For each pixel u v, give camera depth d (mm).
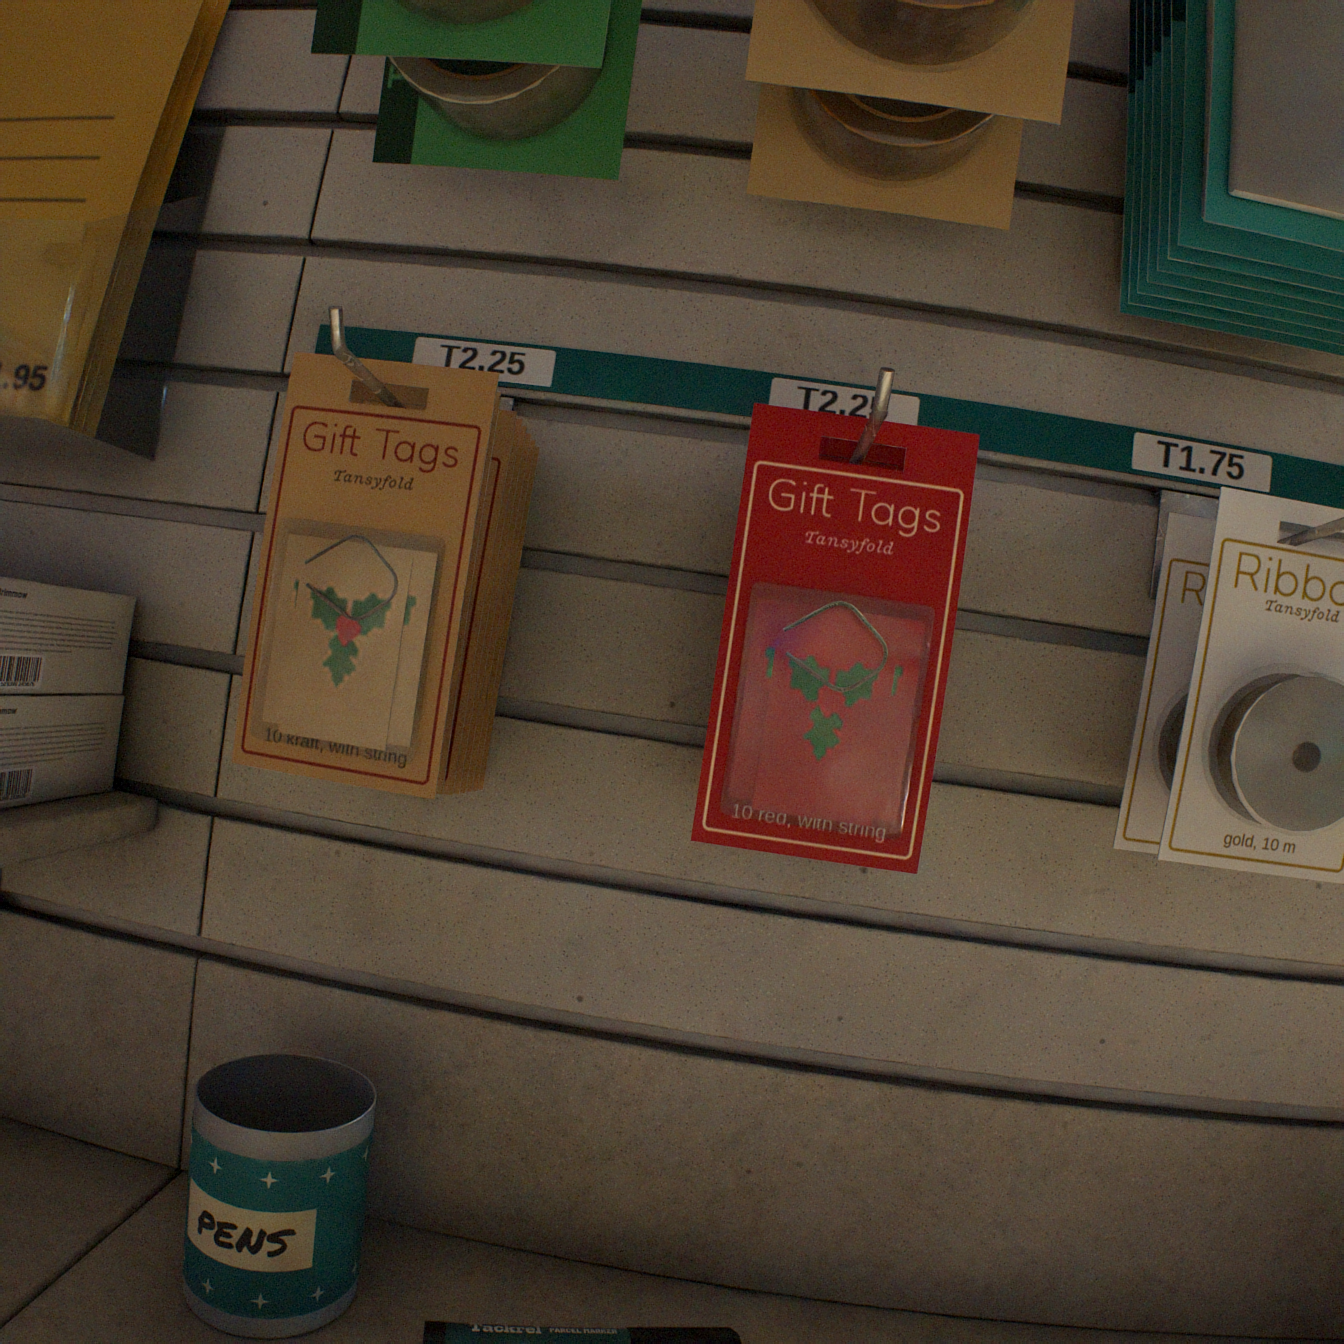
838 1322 441
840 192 430
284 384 498
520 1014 482
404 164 446
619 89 431
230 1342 360
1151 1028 451
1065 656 459
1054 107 344
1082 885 455
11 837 371
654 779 470
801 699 346
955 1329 442
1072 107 465
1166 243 391
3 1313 341
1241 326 430
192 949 493
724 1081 463
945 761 461
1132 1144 450
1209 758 359
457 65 435
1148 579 457
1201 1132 448
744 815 352
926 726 348
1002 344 465
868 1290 456
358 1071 437
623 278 489
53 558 493
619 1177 465
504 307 481
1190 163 368
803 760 346
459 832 475
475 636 395
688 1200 463
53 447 495
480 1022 472
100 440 493
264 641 364
